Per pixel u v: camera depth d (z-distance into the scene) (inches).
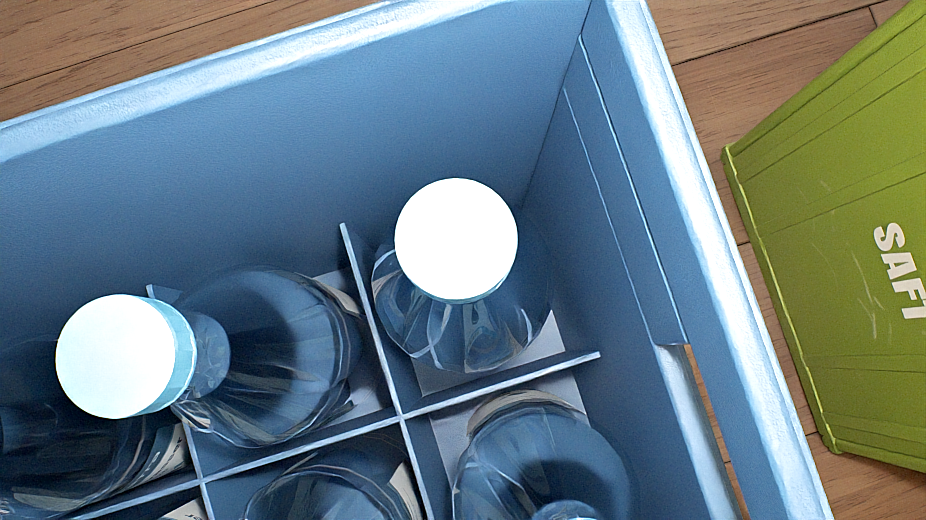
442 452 18.84
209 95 7.09
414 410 13.79
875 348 14.99
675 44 20.65
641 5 7.09
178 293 15.39
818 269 16.35
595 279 12.02
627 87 7.26
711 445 9.43
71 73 20.84
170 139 7.80
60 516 15.45
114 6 21.07
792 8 20.72
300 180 10.69
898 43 11.48
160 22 20.98
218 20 20.95
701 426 9.43
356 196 12.59
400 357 16.56
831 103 13.84
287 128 8.56
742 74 20.52
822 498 6.53
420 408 13.79
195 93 7.02
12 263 10.19
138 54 20.87
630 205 8.52
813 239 16.16
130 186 8.77
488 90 9.45
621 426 14.02
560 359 15.26
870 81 12.41
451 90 9.03
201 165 8.84
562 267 15.12
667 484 11.40
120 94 7.00
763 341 6.70
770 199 17.62
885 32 11.70
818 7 20.71
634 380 11.44
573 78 9.28
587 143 9.64
